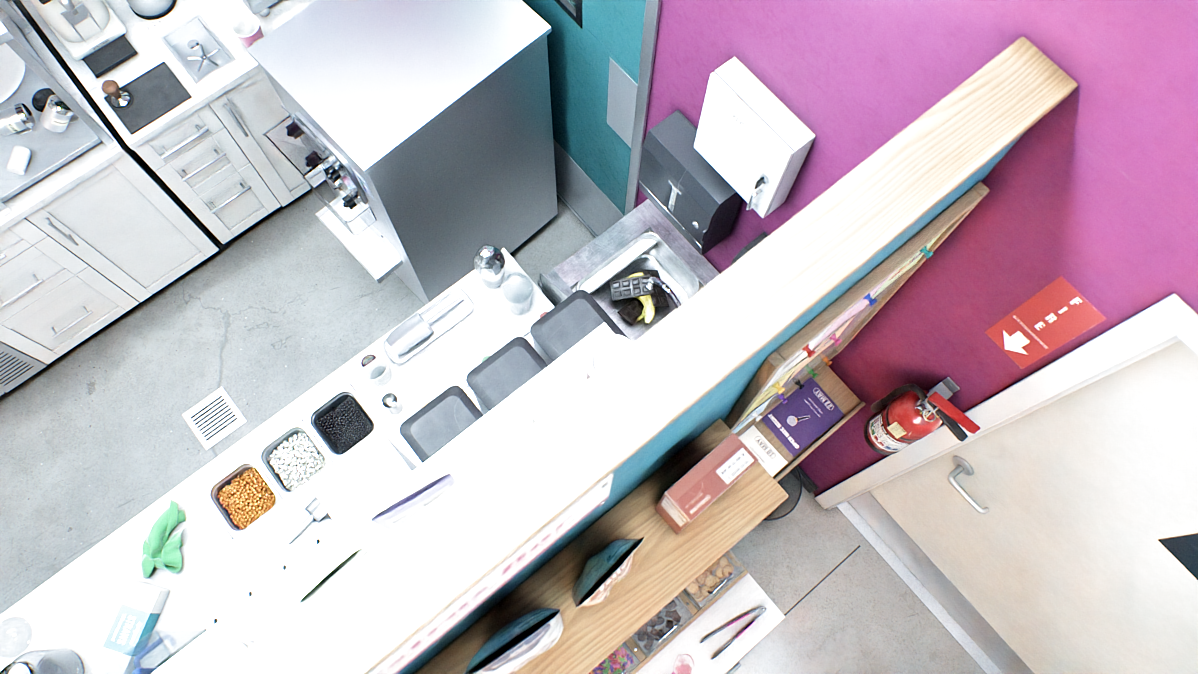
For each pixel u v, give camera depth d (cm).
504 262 249.6
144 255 325.0
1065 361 160.7
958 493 251.8
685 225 238.3
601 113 278.9
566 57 273.4
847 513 332.7
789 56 172.6
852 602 322.5
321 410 250.7
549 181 329.1
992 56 131.4
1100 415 177.0
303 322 353.6
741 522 158.6
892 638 318.7
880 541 329.5
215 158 304.1
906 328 201.8
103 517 327.7
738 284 111.5
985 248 160.9
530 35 246.7
